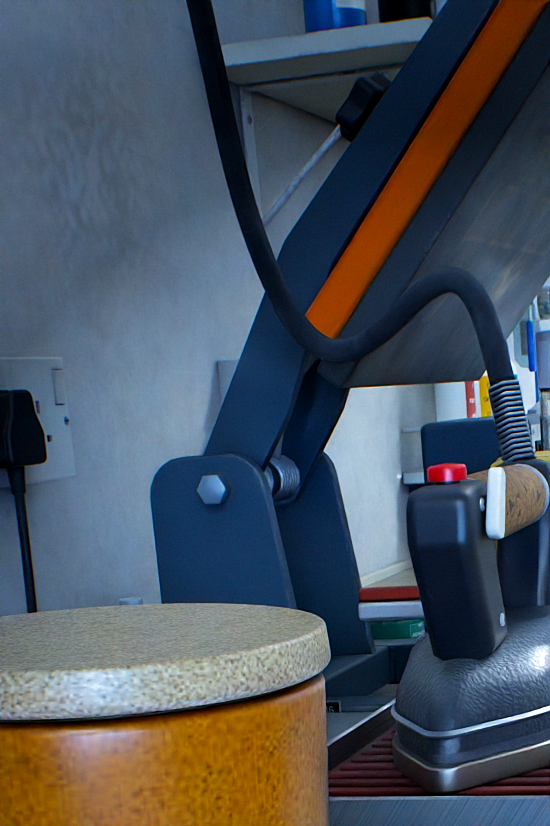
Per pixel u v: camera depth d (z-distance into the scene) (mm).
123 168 1368
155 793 327
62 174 1271
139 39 1400
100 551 1320
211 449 1253
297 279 1208
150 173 1416
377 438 1986
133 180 1385
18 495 1111
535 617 840
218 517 1245
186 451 1476
